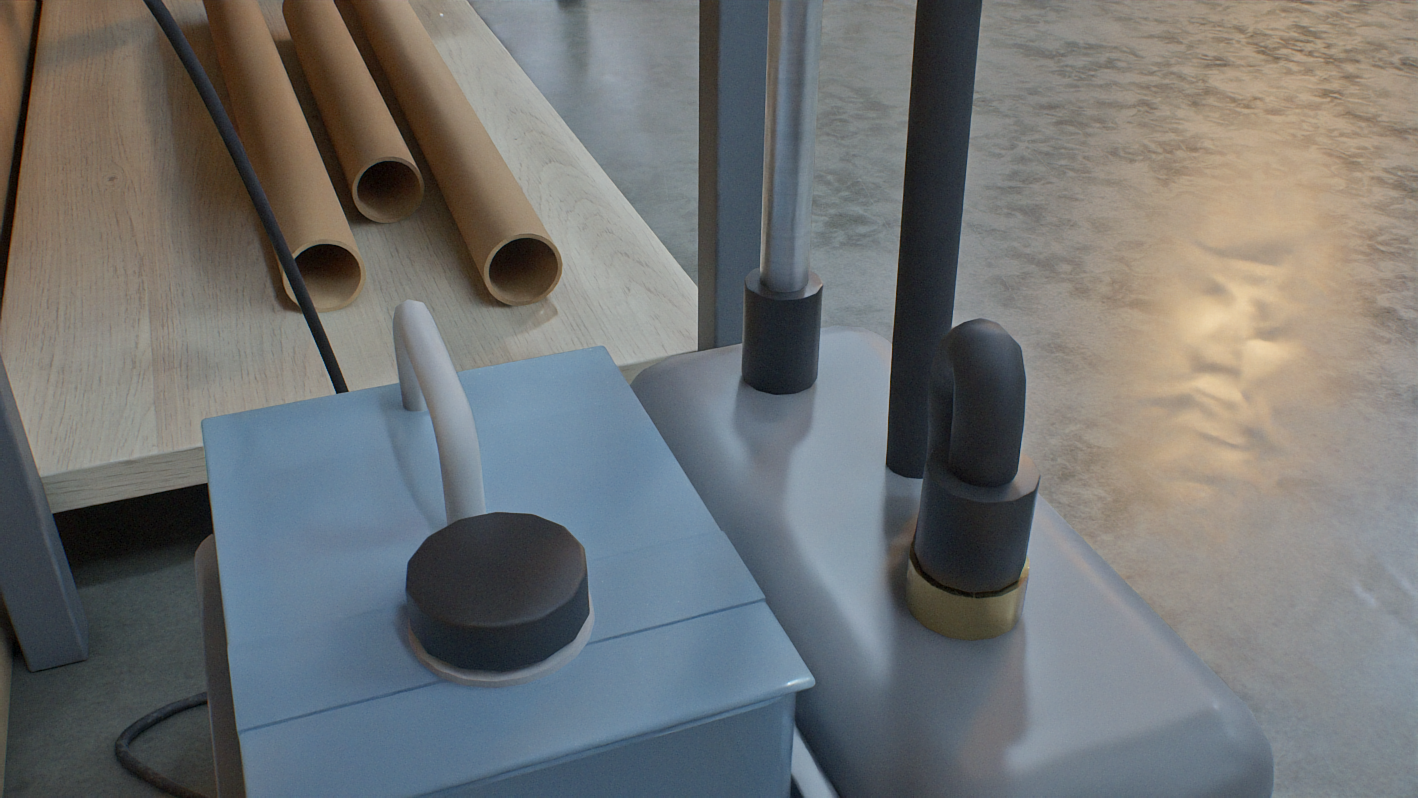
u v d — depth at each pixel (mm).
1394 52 1871
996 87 1729
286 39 1497
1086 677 463
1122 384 1116
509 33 1905
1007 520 452
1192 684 461
